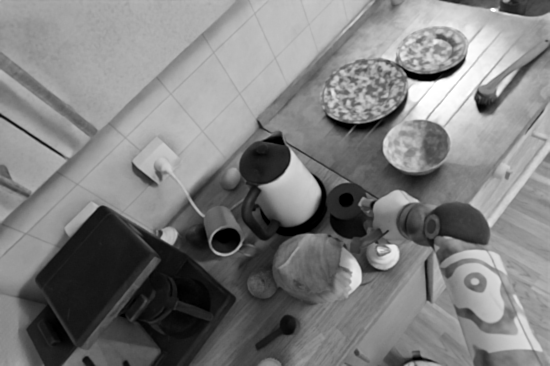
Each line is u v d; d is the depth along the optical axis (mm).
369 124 976
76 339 560
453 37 1006
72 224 833
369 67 1058
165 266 850
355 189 792
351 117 985
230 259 917
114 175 862
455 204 439
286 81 1103
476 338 348
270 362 710
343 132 994
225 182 990
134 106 812
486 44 972
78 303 594
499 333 336
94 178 831
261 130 1110
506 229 1548
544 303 1372
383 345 1195
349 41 1173
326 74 1133
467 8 1063
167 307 702
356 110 1010
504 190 1191
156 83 820
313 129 1038
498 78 861
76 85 392
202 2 442
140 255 600
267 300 827
